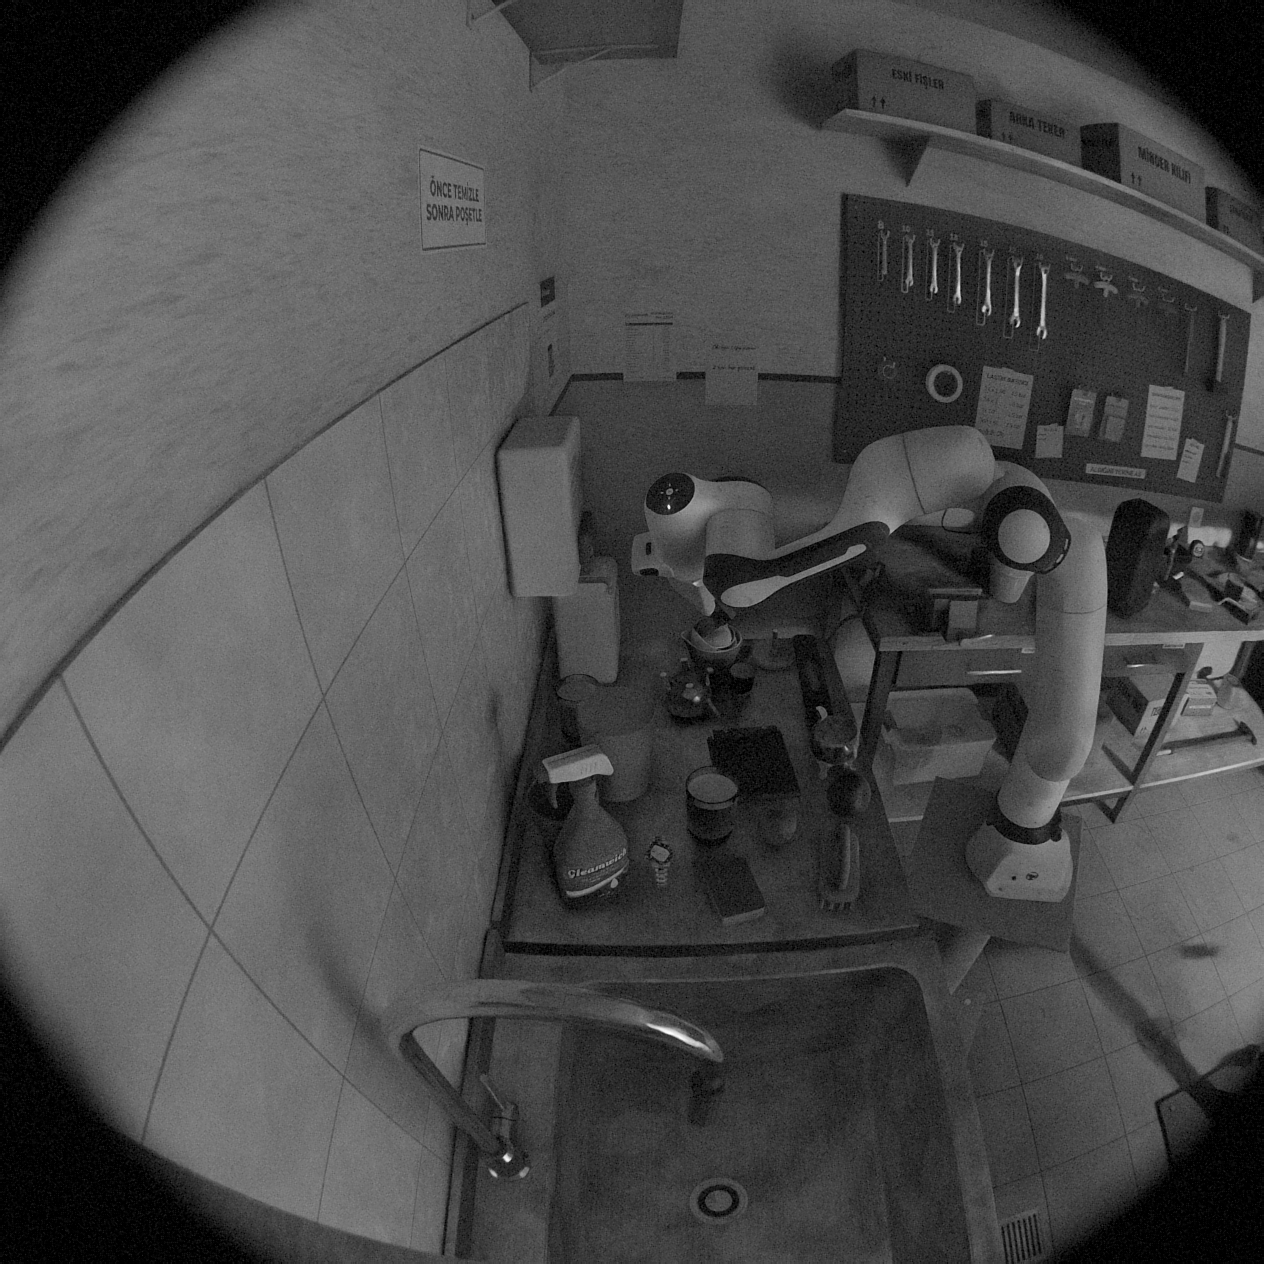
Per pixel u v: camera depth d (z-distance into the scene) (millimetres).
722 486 939
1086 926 1715
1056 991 1540
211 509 308
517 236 1044
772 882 968
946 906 1010
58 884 164
